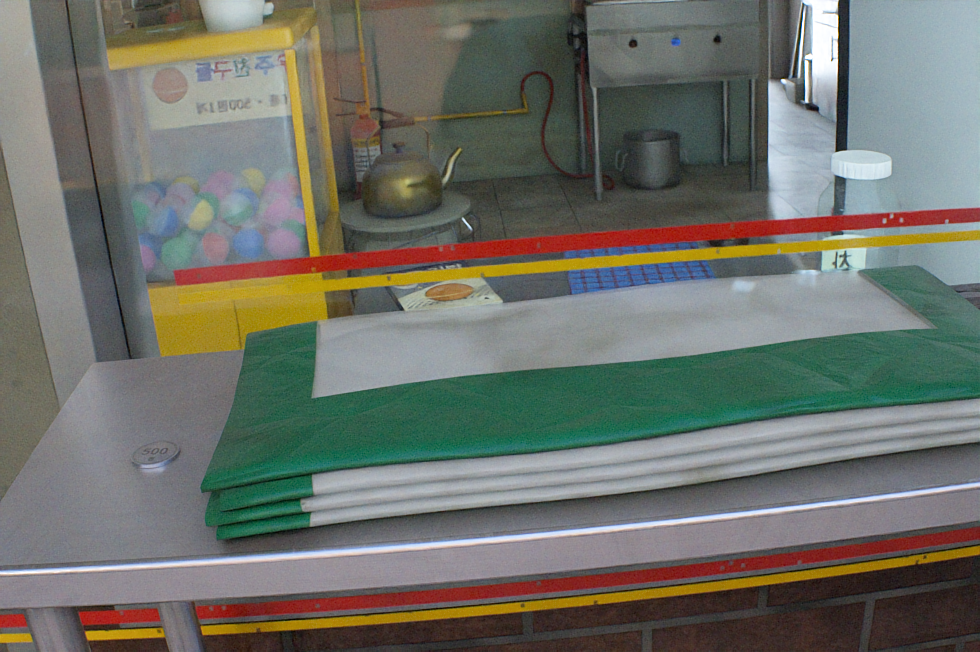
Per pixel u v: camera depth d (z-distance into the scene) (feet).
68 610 1.590
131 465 1.738
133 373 2.101
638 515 1.499
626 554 1.501
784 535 1.506
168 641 2.318
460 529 1.500
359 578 1.492
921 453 1.588
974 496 1.503
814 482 1.540
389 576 1.493
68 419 1.920
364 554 1.477
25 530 1.559
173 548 1.496
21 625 2.587
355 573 1.488
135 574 1.471
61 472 1.728
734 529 1.496
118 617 2.589
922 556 2.658
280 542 1.497
